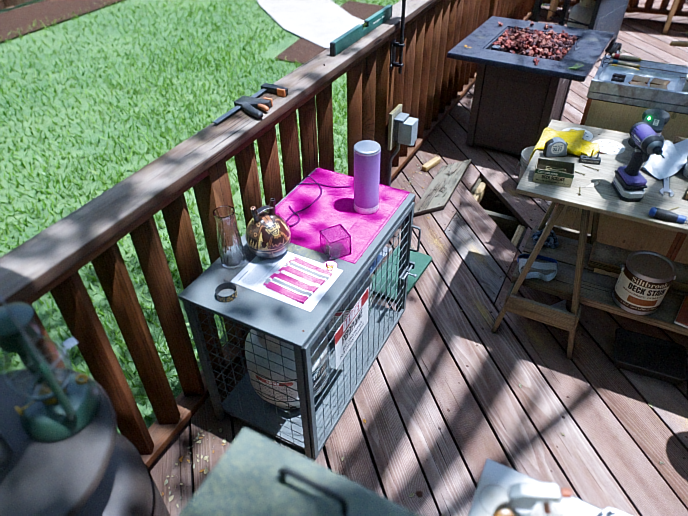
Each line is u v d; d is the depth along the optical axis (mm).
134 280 3610
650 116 2023
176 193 1616
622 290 2119
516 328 2455
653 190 1903
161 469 1956
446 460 1968
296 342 1517
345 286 1692
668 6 6103
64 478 932
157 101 5845
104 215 1429
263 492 769
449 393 2189
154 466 1965
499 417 2103
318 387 1987
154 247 1619
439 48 3548
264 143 2035
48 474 938
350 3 8495
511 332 2438
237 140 1768
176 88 6020
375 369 2283
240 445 825
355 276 1743
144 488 1134
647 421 2088
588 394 2181
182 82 6201
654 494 1873
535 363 2306
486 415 2112
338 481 780
